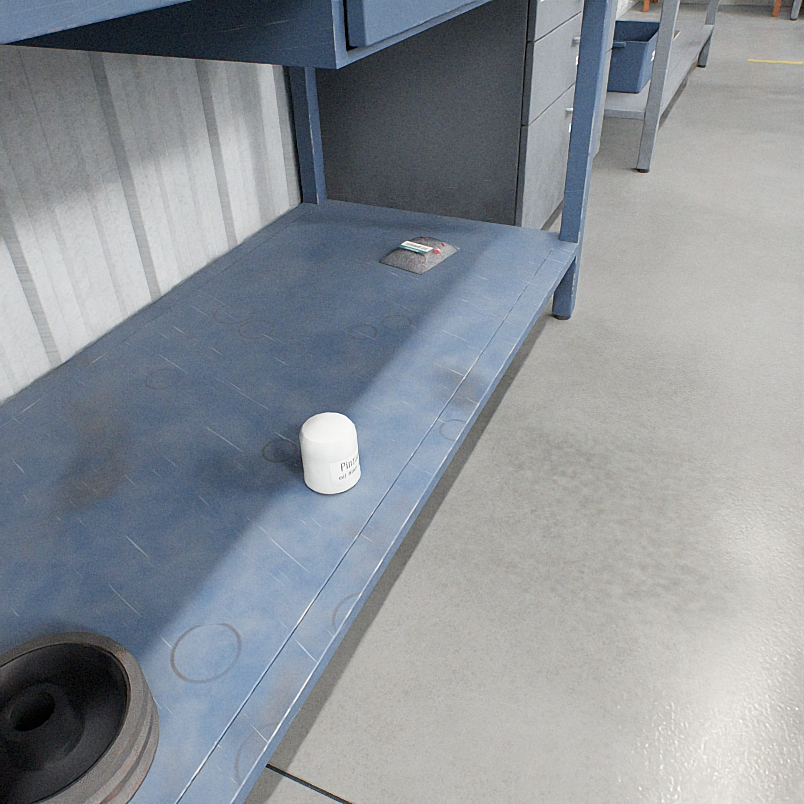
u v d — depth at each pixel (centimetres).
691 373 153.6
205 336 132.5
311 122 172.4
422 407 113.2
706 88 342.7
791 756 87.8
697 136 284.1
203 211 155.4
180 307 141.7
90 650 72.2
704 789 85.0
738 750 88.6
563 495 125.1
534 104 163.4
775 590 107.7
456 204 181.0
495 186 174.1
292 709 73.6
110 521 95.1
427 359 124.2
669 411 143.3
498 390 150.7
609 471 129.7
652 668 97.9
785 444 134.2
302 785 86.7
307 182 181.5
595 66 139.7
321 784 86.7
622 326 169.9
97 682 72.7
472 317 135.3
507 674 97.8
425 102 170.1
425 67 165.6
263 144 169.9
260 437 108.3
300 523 93.8
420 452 104.5
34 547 91.8
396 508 95.5
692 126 294.8
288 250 161.6
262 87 164.2
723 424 139.5
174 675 76.5
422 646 101.7
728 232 210.7
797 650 99.4
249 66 159.5
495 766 87.8
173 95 140.6
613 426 140.0
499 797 84.9
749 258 196.7
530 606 106.6
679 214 222.4
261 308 140.4
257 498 97.8
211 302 143.0
